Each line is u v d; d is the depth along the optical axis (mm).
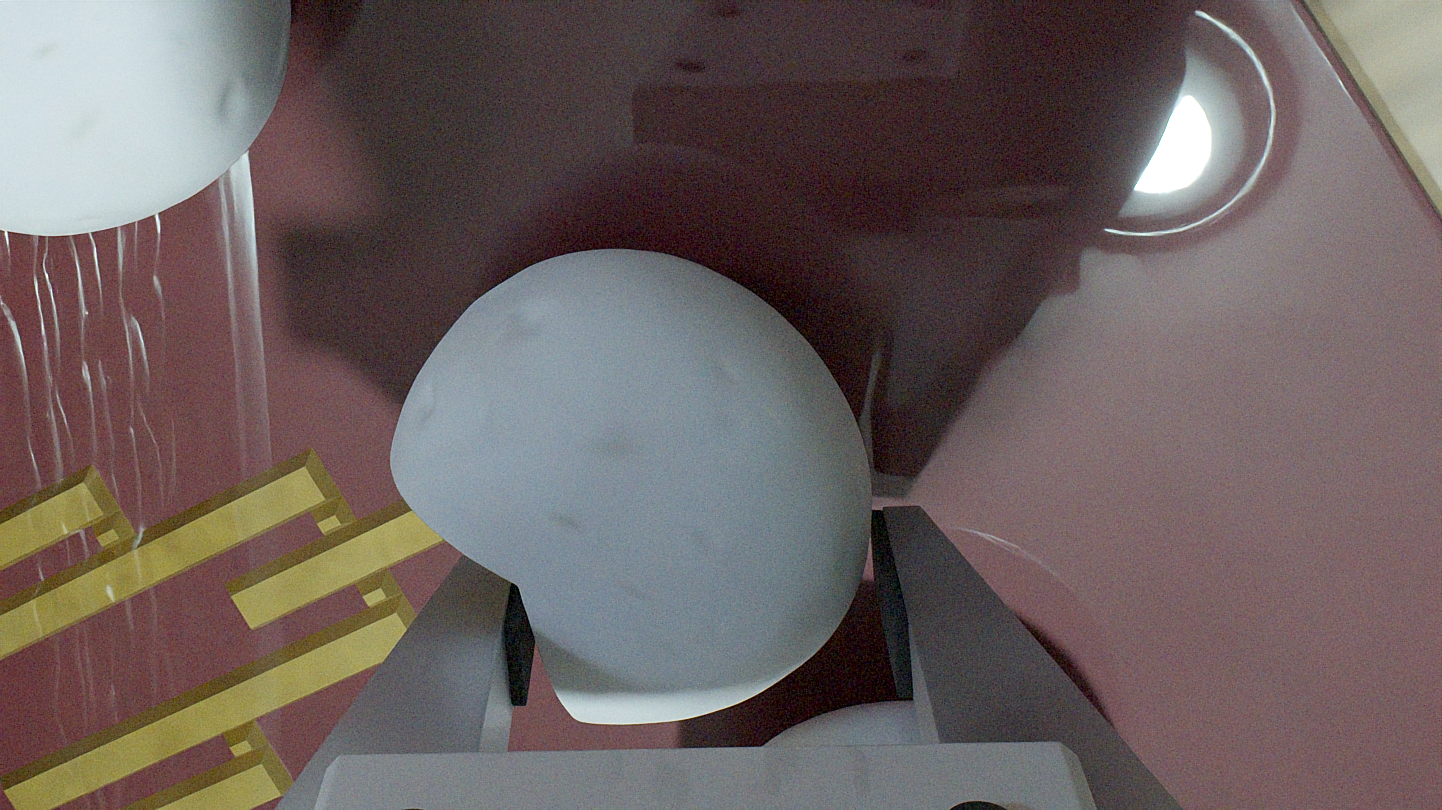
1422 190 264
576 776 183
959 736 225
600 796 180
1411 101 255
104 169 273
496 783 184
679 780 181
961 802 172
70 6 264
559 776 184
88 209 278
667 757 185
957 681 236
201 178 282
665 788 180
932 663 241
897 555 271
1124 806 208
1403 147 257
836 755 182
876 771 179
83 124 269
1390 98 255
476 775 185
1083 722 224
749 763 182
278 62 283
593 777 183
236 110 278
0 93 269
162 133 271
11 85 269
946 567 266
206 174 282
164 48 266
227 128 277
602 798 179
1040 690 232
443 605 271
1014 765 177
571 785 182
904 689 258
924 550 271
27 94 269
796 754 183
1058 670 236
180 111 271
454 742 236
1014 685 234
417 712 243
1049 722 225
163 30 266
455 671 253
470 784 184
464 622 266
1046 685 233
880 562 271
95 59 266
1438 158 255
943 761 179
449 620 267
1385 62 255
